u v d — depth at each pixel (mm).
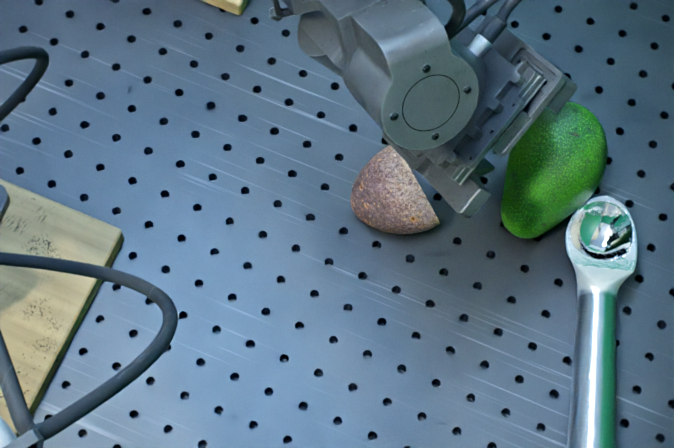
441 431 1020
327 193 1079
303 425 1019
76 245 1042
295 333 1042
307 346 1039
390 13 805
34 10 1126
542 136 1021
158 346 659
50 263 801
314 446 1014
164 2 1131
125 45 1117
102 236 1045
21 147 1086
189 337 1039
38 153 1085
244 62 1115
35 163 1082
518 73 894
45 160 1083
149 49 1116
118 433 1014
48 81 1105
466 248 1067
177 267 1057
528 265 1063
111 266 1056
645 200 1083
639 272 1064
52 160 1083
